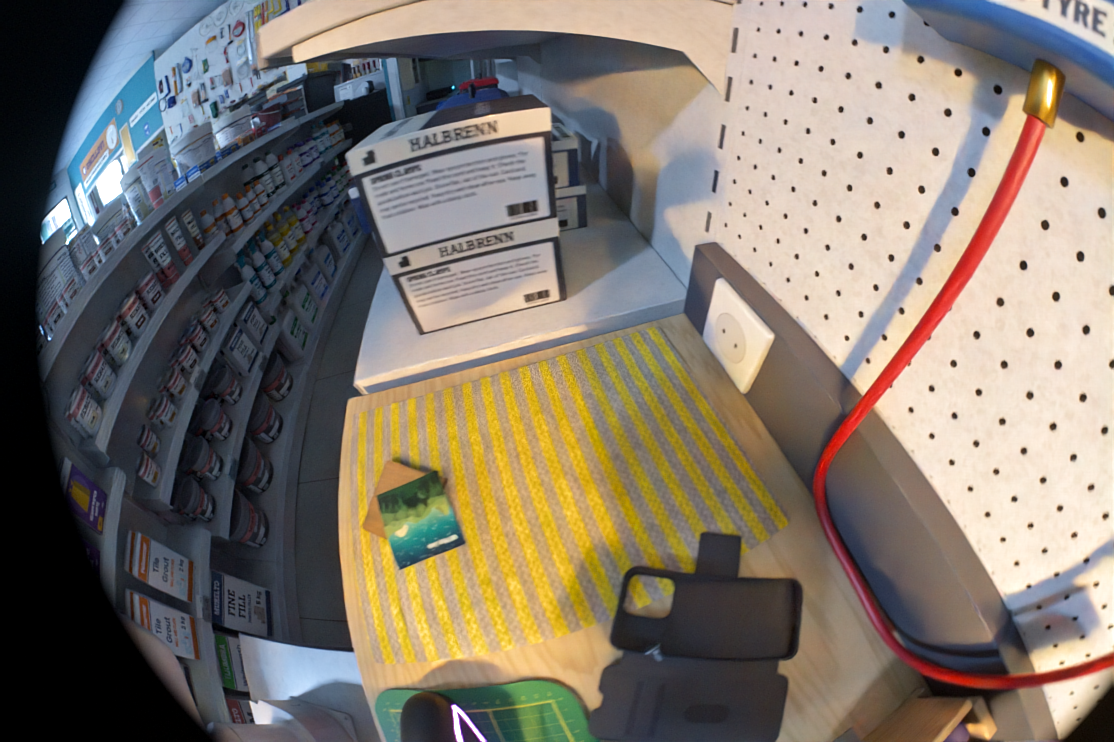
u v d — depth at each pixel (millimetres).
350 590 154
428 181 267
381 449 259
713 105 303
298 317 1233
